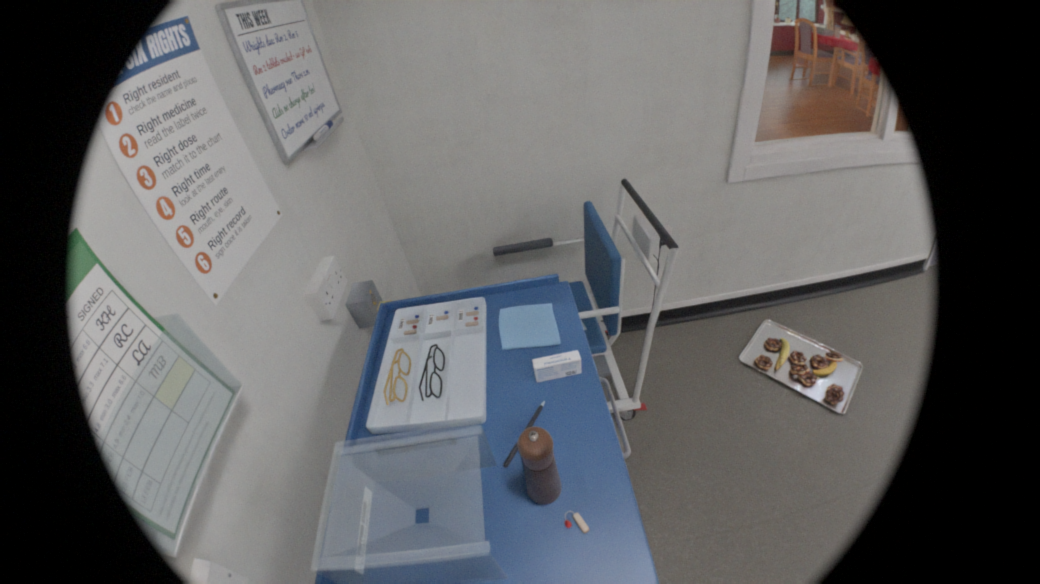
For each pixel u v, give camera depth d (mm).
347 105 1274
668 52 1229
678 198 1601
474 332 879
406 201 1530
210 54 610
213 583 403
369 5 1089
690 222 1682
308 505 712
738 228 1719
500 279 1821
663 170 1514
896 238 1817
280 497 637
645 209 1262
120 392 363
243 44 699
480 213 1587
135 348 398
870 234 1788
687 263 1834
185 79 544
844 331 1806
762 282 1952
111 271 393
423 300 976
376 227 1391
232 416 569
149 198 466
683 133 1418
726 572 1159
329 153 1087
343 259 1080
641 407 1630
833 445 1397
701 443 1538
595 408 689
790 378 1677
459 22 1143
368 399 786
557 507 569
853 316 1863
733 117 1383
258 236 711
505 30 1167
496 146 1412
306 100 960
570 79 1276
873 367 1611
